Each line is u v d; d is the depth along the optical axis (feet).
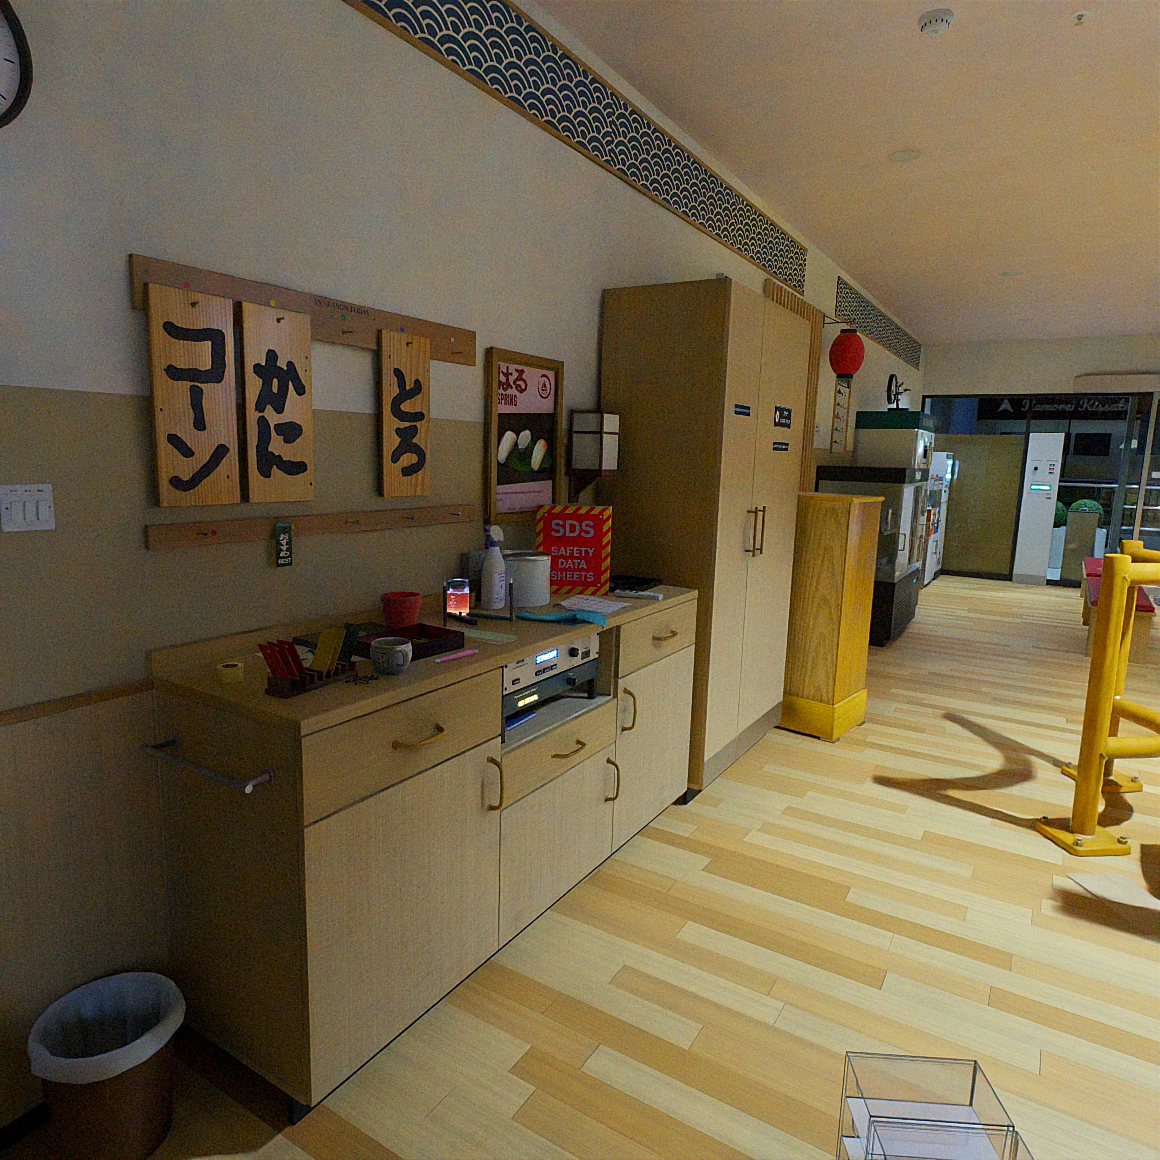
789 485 11.748
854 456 22.453
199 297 5.378
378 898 5.355
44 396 4.740
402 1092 5.517
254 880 5.064
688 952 7.168
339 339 6.506
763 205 14.474
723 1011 6.419
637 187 10.403
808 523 12.436
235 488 5.769
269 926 5.037
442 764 5.782
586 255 9.621
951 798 10.634
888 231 16.126
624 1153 5.089
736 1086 5.658
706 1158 5.070
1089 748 9.270
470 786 6.102
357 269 6.651
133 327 5.139
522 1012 6.338
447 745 5.807
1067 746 12.746
